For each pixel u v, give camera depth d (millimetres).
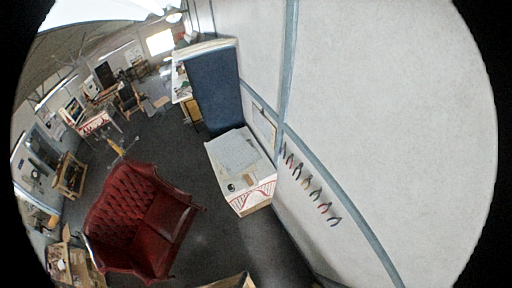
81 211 1546
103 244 755
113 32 3084
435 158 146
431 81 117
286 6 334
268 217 1797
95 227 739
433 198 151
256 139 1375
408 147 214
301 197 911
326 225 705
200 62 813
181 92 2227
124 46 4332
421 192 187
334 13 237
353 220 474
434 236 126
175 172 2275
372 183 350
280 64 566
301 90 524
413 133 194
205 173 2257
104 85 4808
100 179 2125
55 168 2219
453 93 77
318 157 591
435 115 131
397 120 226
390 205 290
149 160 2447
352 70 291
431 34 70
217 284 1128
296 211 1101
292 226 1386
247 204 1358
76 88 2859
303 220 1024
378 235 344
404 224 237
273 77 665
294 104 607
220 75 951
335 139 458
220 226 1734
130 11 285
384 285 278
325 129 489
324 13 261
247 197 1190
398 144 240
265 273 1323
